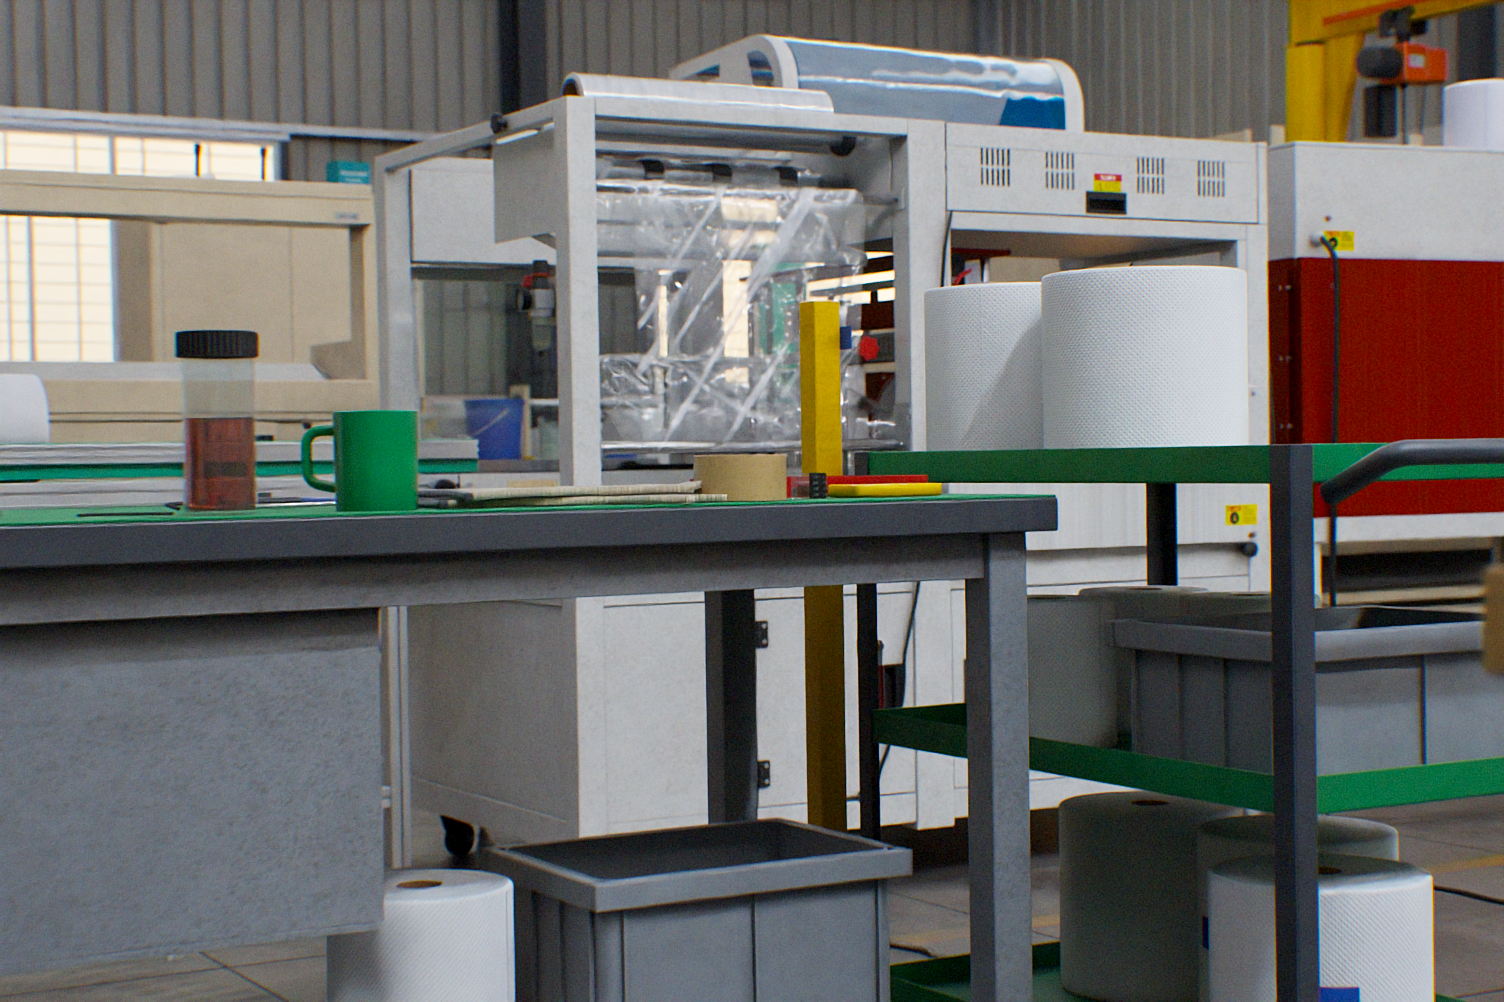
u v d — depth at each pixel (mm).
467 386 20250
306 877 2253
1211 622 2741
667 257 4564
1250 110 19668
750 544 2453
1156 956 2969
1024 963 2620
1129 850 2974
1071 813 3034
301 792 2250
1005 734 2604
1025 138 4805
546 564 2339
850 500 2475
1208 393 2661
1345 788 2392
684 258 4584
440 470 4685
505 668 4611
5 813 2115
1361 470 2317
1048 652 2863
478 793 4740
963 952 4065
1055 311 2716
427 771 4969
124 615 2134
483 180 5176
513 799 4593
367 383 6735
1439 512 5646
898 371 4714
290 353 9996
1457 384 5662
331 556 2194
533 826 4501
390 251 5087
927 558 2563
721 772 3125
